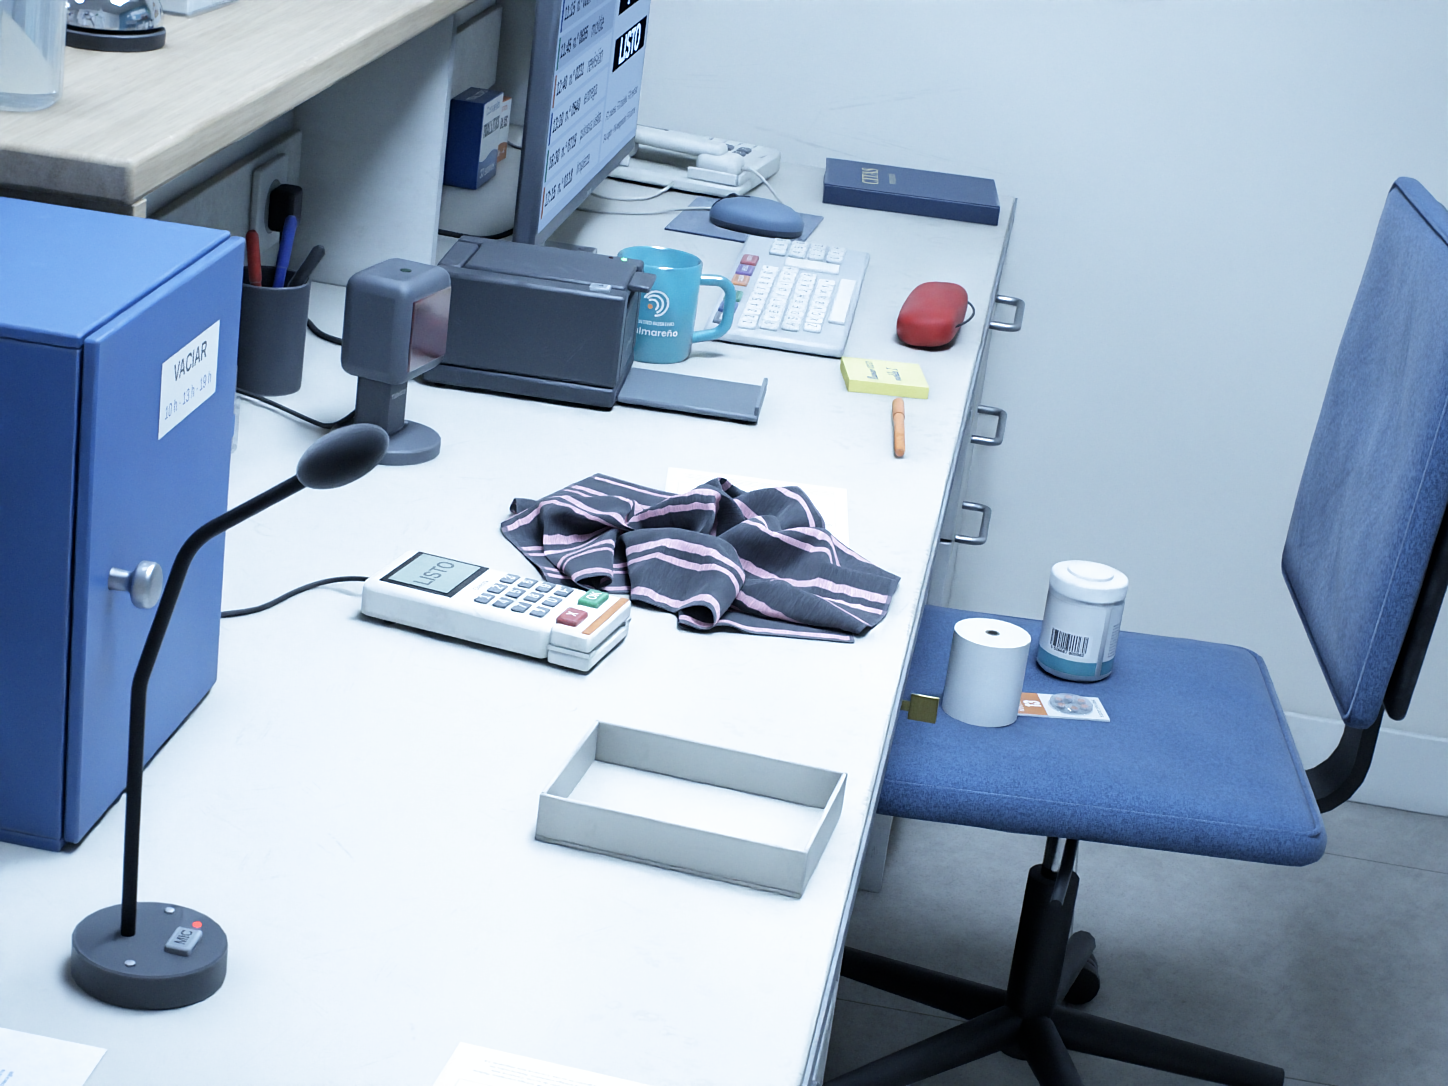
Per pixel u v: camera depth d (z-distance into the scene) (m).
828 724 1.807
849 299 2.775
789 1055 1.402
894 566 2.106
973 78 3.430
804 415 2.445
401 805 1.619
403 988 1.418
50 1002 1.360
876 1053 2.888
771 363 2.588
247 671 1.774
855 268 2.916
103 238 1.590
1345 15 3.333
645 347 2.532
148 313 1.480
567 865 1.572
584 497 2.062
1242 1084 2.781
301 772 1.644
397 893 1.515
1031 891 2.719
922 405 2.518
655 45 3.479
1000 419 3.293
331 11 2.212
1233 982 3.130
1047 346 3.527
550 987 1.438
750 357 2.599
